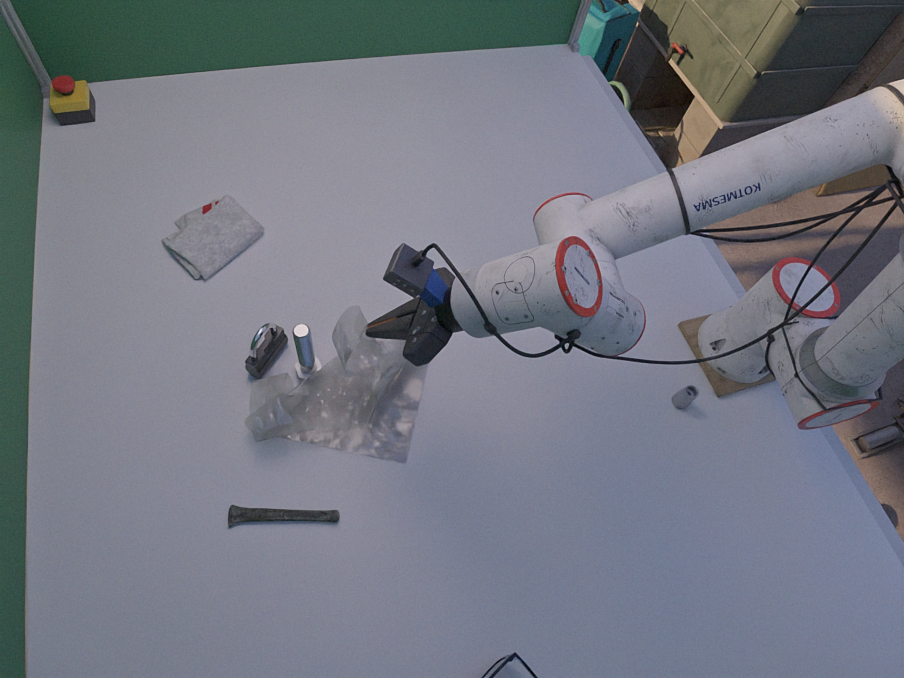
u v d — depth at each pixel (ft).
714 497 3.031
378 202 3.742
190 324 3.107
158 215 3.443
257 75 4.209
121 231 3.347
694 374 3.413
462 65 4.615
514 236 3.760
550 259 1.689
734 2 6.873
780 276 2.909
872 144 1.816
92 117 3.718
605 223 2.076
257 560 2.563
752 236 8.374
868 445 6.643
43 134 3.640
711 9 7.235
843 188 9.135
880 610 2.840
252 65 4.238
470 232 3.723
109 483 2.633
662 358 3.438
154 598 2.424
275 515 2.638
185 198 3.537
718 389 3.332
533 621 2.598
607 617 2.651
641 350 3.446
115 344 2.985
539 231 2.233
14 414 2.603
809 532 3.004
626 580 2.749
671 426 3.212
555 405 3.176
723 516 2.984
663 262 3.834
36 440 2.680
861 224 8.896
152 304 3.135
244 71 4.212
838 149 1.839
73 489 2.596
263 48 4.150
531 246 3.737
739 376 3.319
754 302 3.035
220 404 2.905
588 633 2.604
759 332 3.022
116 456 2.700
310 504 2.722
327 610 2.502
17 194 3.112
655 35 8.327
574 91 4.652
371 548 2.661
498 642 2.533
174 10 3.712
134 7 3.612
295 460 2.817
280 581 2.533
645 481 3.023
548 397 3.195
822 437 3.317
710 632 2.678
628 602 2.698
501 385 3.191
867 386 2.512
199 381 2.951
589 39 7.771
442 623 2.541
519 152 4.180
